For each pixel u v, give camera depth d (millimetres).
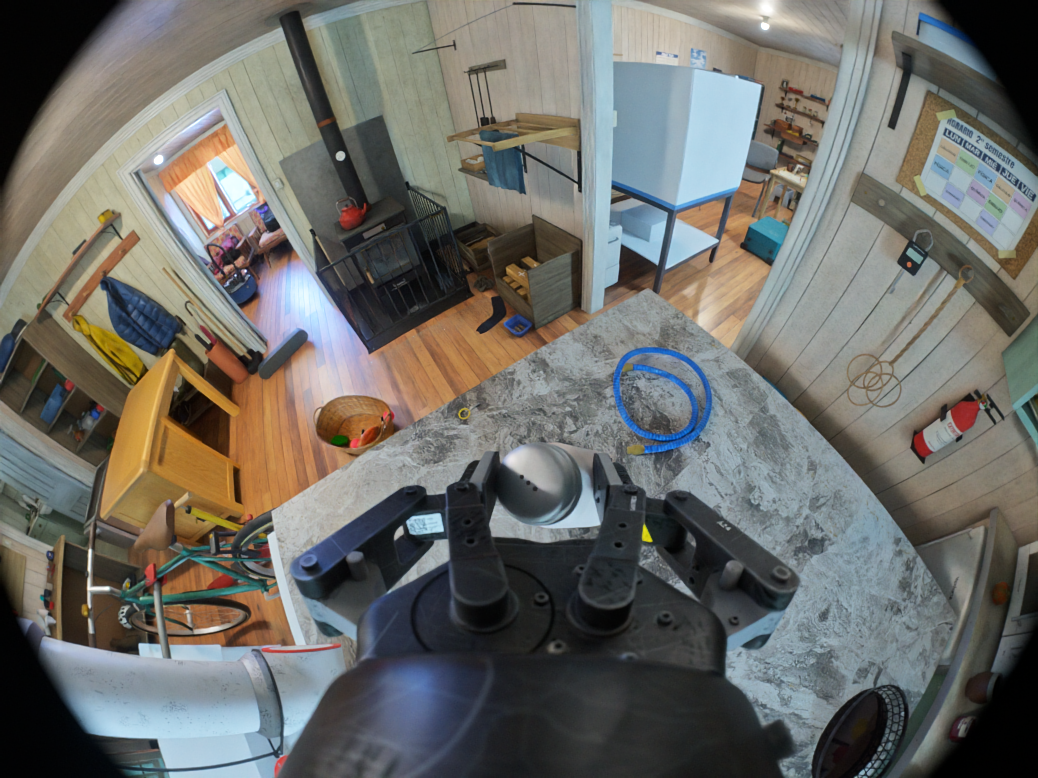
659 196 1527
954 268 276
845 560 359
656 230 2040
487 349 1945
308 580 57
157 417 1008
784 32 1305
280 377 2061
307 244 2001
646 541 102
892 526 356
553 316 1999
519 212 2047
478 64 1300
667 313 757
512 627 53
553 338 1939
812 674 261
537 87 1139
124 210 798
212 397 1664
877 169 358
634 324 745
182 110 728
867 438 713
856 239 515
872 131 310
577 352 712
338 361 2061
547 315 1958
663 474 530
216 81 763
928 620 202
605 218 1494
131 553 1158
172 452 1046
